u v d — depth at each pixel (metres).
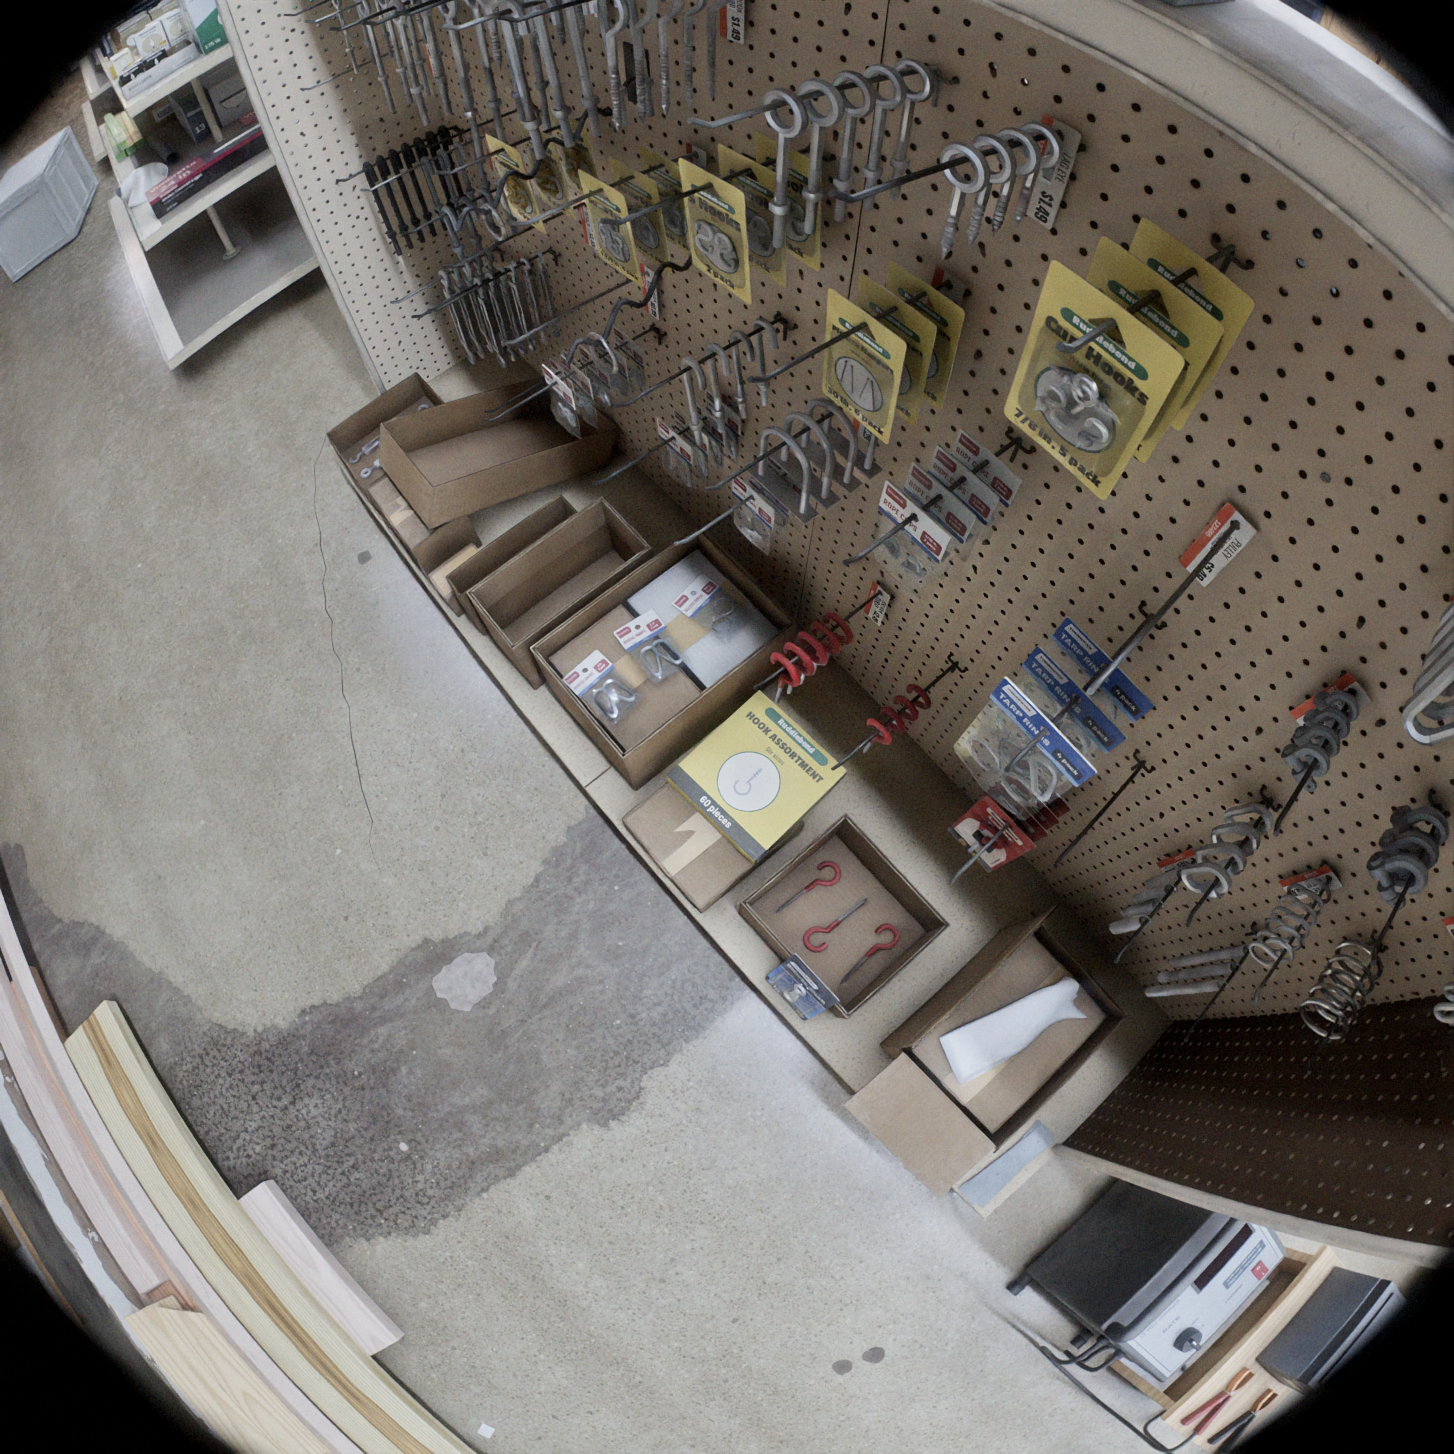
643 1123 1.149
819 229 0.597
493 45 0.556
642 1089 1.170
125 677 1.417
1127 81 0.324
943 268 0.570
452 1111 1.146
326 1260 0.997
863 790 1.224
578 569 1.340
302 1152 1.099
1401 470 0.348
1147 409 0.329
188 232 1.795
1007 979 1.001
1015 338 0.564
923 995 1.112
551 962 1.242
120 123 1.580
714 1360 0.988
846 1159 1.127
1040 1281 0.943
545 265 1.147
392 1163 1.105
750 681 1.193
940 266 0.570
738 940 1.143
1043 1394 0.929
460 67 0.633
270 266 1.675
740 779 1.141
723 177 0.530
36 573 1.522
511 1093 1.162
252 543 1.528
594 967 1.241
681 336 0.984
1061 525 0.670
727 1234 1.080
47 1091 1.018
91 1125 0.973
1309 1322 0.668
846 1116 1.154
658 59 0.606
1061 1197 1.085
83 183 2.170
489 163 1.030
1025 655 0.851
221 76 1.355
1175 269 0.403
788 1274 1.052
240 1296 0.913
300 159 0.922
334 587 1.485
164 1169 0.993
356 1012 1.199
